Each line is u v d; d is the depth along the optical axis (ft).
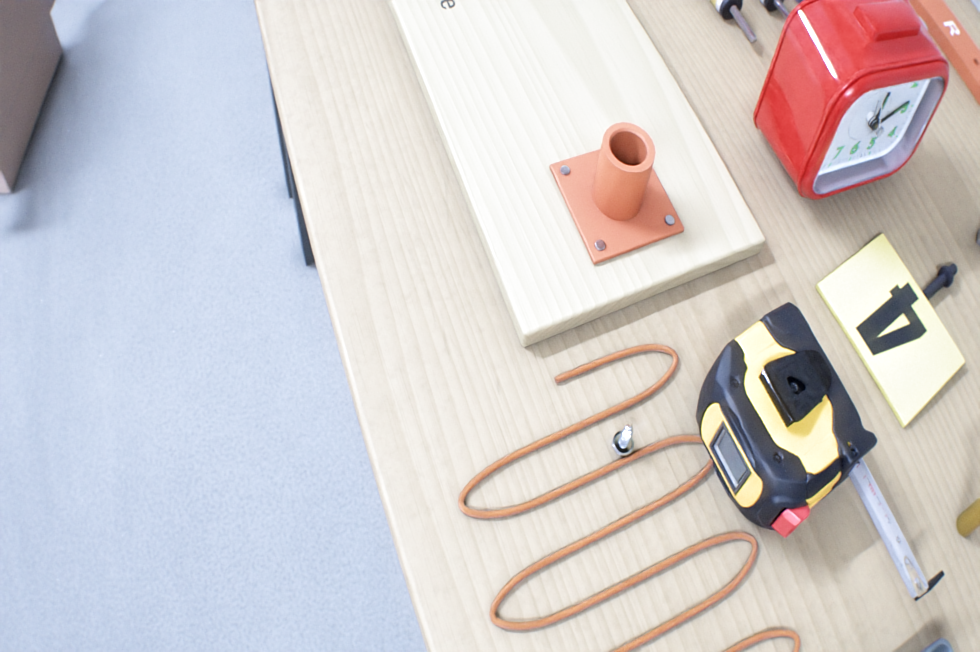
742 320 1.409
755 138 1.622
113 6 5.341
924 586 1.069
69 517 3.601
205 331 4.157
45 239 4.350
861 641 1.145
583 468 1.260
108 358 4.030
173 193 4.563
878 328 1.407
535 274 1.371
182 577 3.542
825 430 1.156
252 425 3.937
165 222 4.463
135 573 3.520
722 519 1.234
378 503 3.811
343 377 4.102
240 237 4.449
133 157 4.674
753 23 1.804
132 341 4.091
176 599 3.490
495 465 1.241
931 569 1.205
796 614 1.165
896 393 1.346
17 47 4.376
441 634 1.124
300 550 3.669
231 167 4.677
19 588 3.389
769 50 1.763
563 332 1.370
